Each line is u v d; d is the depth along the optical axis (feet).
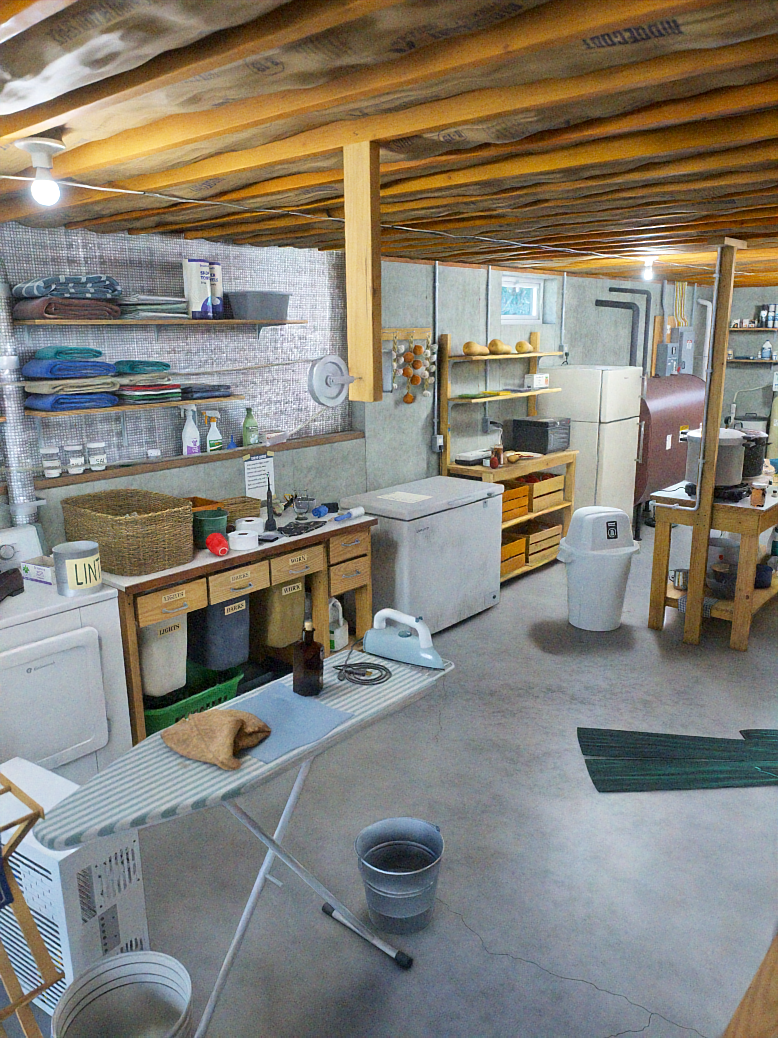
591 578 15.677
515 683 13.712
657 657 14.727
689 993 7.326
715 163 7.305
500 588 18.683
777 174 7.868
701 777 10.775
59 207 9.412
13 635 8.696
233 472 13.798
